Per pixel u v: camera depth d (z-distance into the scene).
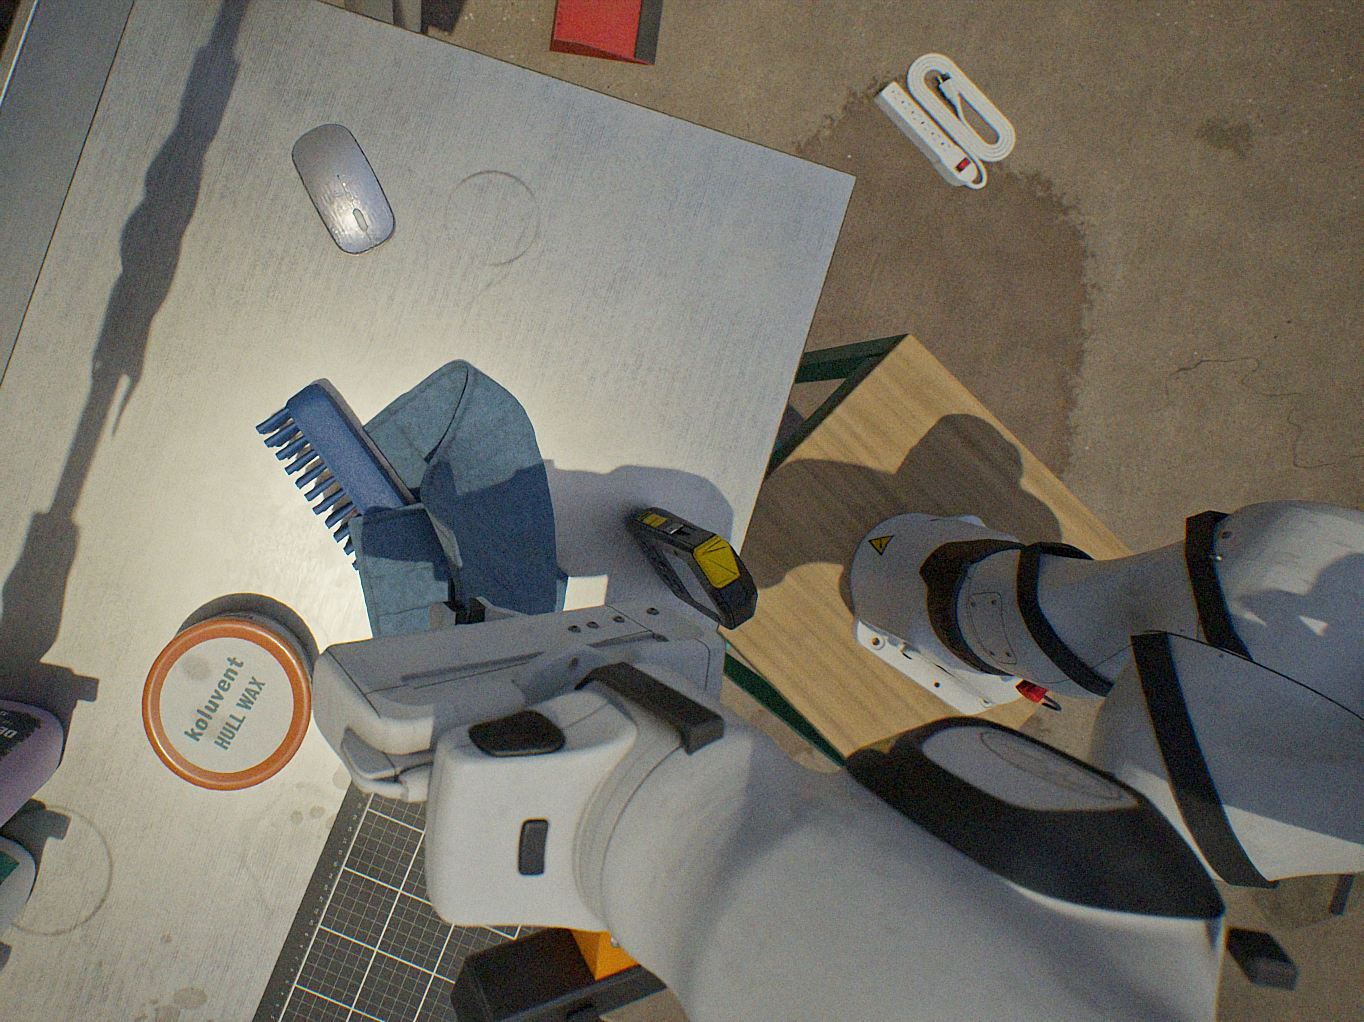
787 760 0.259
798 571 0.834
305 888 0.625
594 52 1.546
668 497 0.638
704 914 0.217
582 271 0.644
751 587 0.505
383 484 0.581
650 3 1.566
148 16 0.648
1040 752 0.268
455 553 0.431
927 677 0.823
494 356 0.641
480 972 0.298
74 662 0.629
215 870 0.625
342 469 0.582
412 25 1.333
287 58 0.648
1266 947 0.207
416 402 0.634
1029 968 0.178
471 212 0.645
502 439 0.619
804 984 0.190
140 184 0.643
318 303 0.641
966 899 0.196
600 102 0.649
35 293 0.639
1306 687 0.456
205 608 0.632
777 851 0.215
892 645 0.823
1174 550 0.543
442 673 0.344
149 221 0.642
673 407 0.641
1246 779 0.448
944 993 0.175
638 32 1.562
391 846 0.623
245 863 0.625
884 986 0.180
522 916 0.268
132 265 0.641
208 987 0.622
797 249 0.646
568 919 0.270
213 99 0.646
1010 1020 0.168
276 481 0.636
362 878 0.622
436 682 0.336
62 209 0.642
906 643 0.795
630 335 0.643
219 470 0.636
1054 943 0.189
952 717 0.272
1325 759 0.426
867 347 0.906
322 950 0.620
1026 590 0.627
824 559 0.835
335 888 0.622
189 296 0.640
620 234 0.645
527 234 0.645
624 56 1.547
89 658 0.630
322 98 0.647
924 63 1.568
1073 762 0.268
